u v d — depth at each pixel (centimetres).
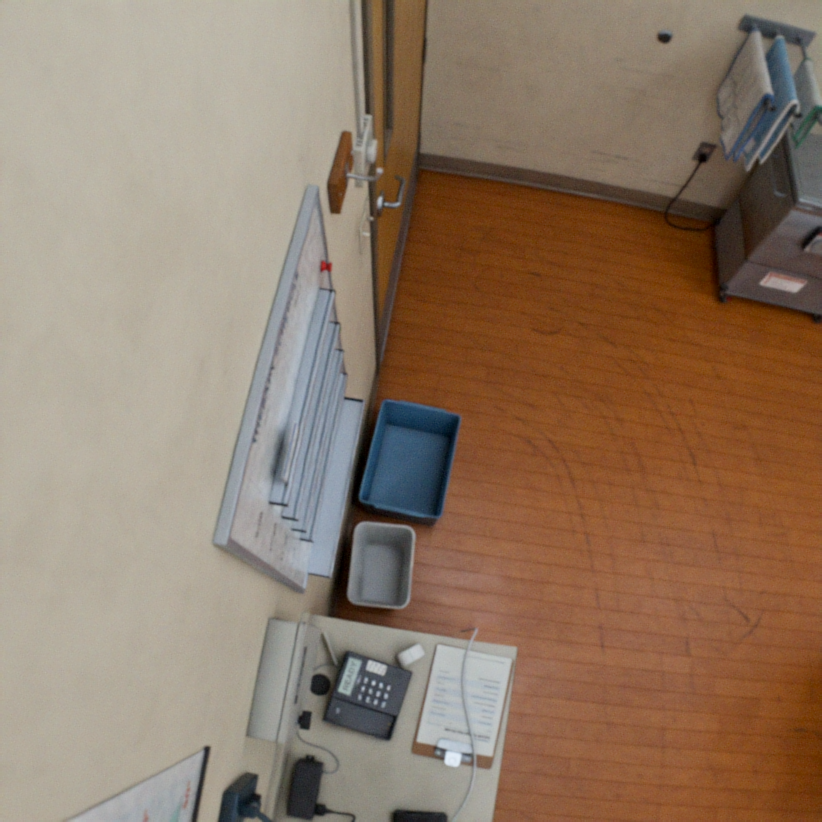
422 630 246.7
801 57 213.6
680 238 310.0
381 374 281.9
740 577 254.1
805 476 269.2
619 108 260.5
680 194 302.8
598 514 262.7
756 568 255.4
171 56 46.1
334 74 102.4
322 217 105.7
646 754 230.8
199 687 82.6
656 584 253.2
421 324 290.3
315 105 94.2
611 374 283.8
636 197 311.7
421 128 295.1
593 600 251.1
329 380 136.9
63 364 40.4
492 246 305.0
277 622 123.7
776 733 232.5
